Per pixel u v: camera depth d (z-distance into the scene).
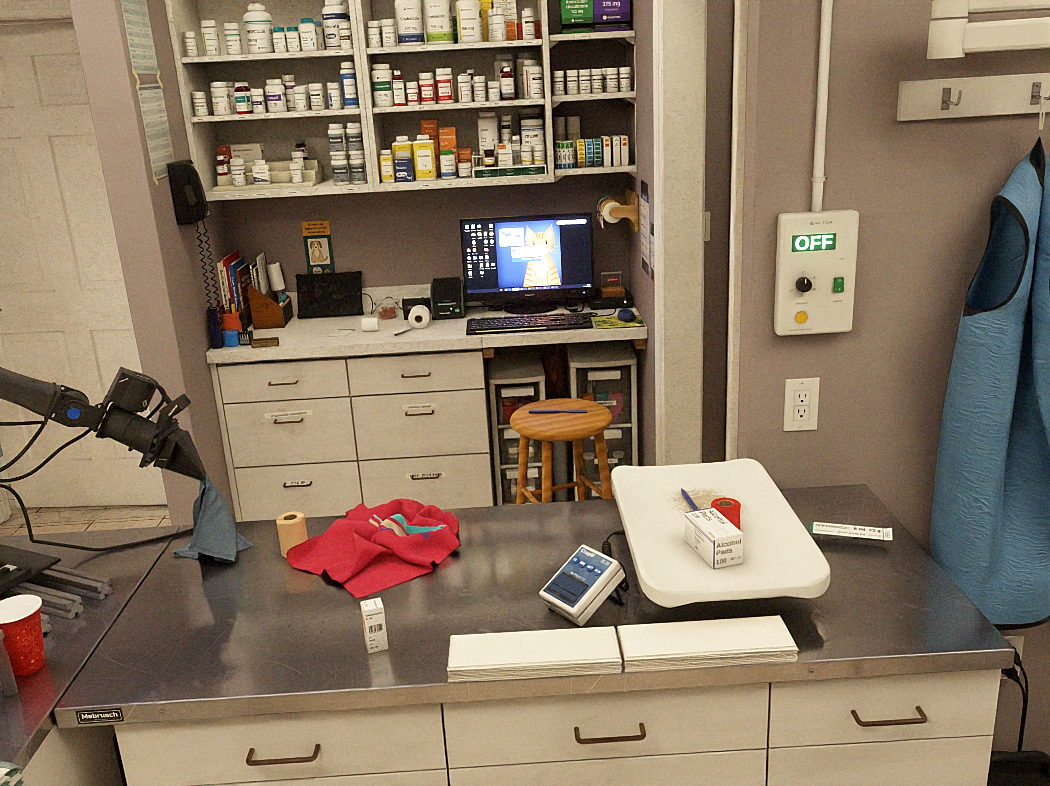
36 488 4.276
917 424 1.979
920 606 1.545
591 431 2.883
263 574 1.757
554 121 3.435
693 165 2.818
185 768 1.471
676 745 1.488
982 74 1.755
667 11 2.677
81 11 2.702
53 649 1.557
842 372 1.936
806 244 1.808
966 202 1.831
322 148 3.544
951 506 1.927
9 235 3.898
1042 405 1.808
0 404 4.149
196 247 3.268
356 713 1.449
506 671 1.412
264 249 3.668
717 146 3.617
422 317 3.437
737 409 2.045
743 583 1.506
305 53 3.168
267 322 3.560
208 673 1.469
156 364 3.045
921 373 1.942
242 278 3.561
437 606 1.619
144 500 4.266
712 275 3.779
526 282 3.560
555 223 3.500
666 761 1.497
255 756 1.468
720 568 1.559
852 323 1.903
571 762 1.492
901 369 1.938
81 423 1.718
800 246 1.809
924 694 1.471
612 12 3.213
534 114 3.529
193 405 3.143
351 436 3.430
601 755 1.489
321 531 1.912
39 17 3.505
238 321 3.419
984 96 1.752
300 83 3.467
